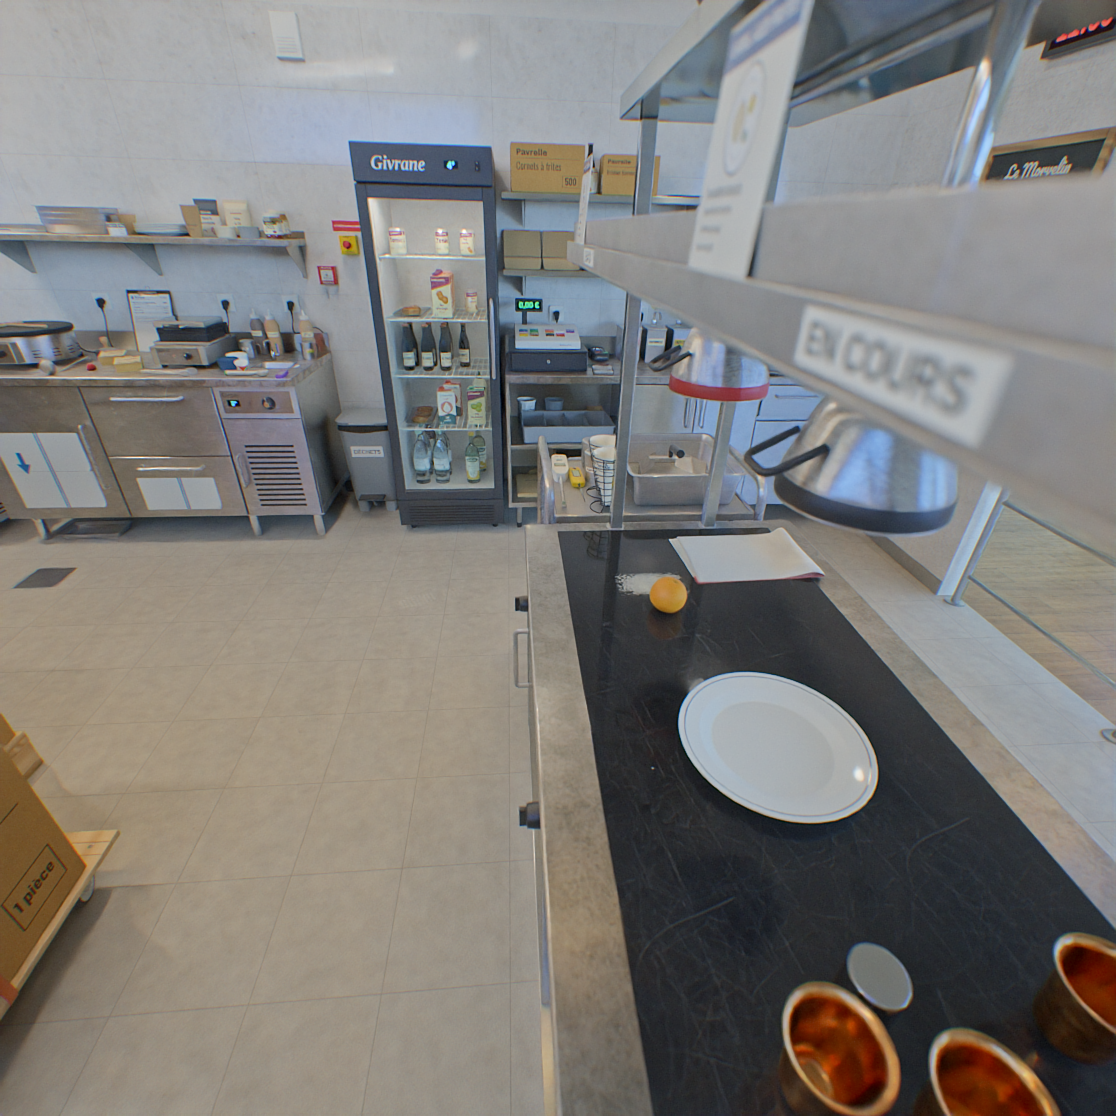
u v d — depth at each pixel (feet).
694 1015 1.750
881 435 1.699
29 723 6.486
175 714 6.656
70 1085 3.795
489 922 4.747
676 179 9.854
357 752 6.241
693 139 9.578
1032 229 0.445
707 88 2.549
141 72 8.576
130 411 8.919
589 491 5.279
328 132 9.128
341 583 9.160
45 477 9.341
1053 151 7.087
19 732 5.777
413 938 4.627
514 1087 3.839
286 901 4.855
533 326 9.979
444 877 5.066
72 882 4.428
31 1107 3.697
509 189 9.728
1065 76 6.960
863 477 1.736
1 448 9.044
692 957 1.890
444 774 6.017
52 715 6.598
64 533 10.214
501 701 6.964
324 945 4.566
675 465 5.719
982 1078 1.487
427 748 6.311
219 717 6.632
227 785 5.837
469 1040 4.055
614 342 11.082
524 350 9.440
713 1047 1.682
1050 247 0.431
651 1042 1.689
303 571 9.448
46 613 8.285
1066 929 1.995
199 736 6.382
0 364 9.167
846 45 1.926
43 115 8.736
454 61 8.808
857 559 10.244
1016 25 1.333
